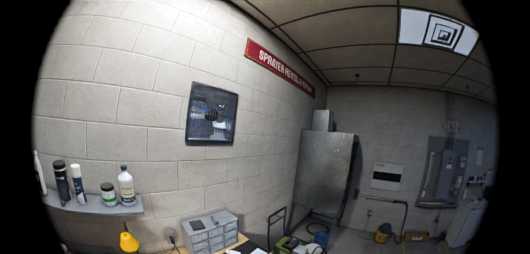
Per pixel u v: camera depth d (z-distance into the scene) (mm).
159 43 616
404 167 1791
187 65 794
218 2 852
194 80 851
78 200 191
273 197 1664
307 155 1979
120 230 426
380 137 2169
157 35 590
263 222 1554
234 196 1191
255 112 1322
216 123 1127
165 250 653
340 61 1775
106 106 434
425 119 1547
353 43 1281
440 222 871
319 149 1874
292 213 2036
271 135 1531
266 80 1402
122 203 427
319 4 859
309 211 2841
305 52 1739
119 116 505
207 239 772
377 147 2194
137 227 534
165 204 722
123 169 458
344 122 2654
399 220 1629
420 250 812
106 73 399
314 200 1839
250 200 1353
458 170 838
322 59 1842
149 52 583
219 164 1061
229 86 1076
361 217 2185
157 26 569
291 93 1786
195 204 899
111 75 428
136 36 486
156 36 587
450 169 977
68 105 210
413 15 476
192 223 788
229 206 1149
